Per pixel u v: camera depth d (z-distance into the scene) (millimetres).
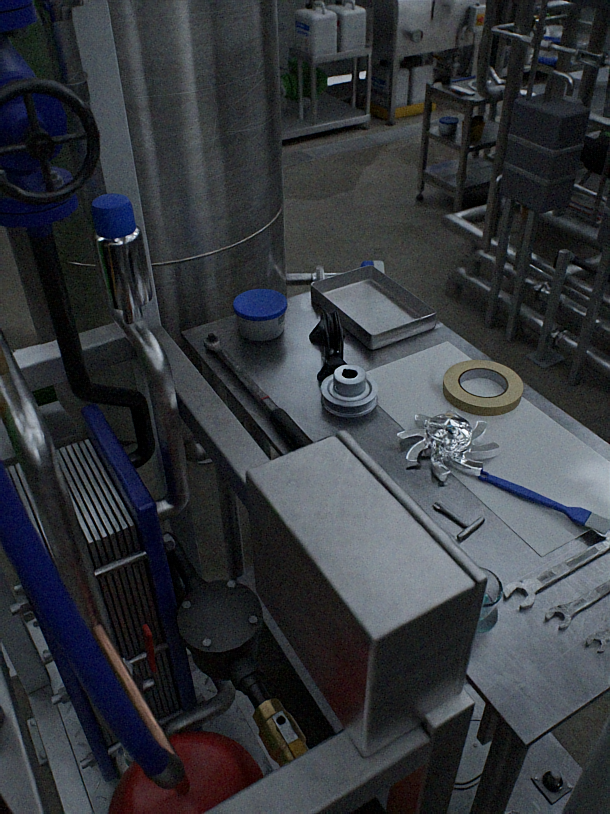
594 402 2615
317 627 628
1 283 3349
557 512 1004
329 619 593
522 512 1005
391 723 626
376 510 623
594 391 2664
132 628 1177
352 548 591
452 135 3708
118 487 1088
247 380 1215
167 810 715
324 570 575
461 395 1178
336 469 663
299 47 4560
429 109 3706
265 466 667
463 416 1167
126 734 595
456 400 1176
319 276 1693
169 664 1292
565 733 1676
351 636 560
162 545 1070
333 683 642
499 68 3778
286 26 5007
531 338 2939
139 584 1127
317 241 3637
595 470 1067
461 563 580
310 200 4028
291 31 5044
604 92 3827
